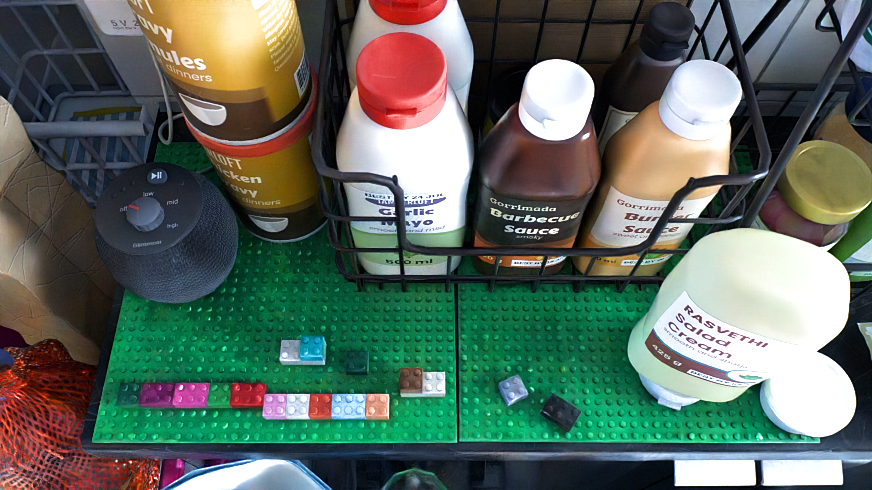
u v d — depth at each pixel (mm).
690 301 363
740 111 609
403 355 503
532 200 414
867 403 491
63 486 600
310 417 475
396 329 510
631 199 418
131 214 443
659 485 766
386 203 417
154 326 509
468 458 496
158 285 463
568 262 539
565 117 353
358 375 495
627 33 510
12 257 523
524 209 424
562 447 477
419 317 515
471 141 407
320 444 475
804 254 343
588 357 504
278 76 389
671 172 395
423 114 353
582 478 717
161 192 463
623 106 469
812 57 554
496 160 399
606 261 494
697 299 358
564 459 500
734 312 347
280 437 473
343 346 504
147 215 443
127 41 539
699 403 487
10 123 485
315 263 536
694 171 395
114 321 514
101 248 457
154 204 447
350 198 428
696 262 359
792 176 436
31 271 550
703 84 359
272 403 476
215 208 473
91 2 413
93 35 879
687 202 418
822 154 445
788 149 384
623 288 508
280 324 513
